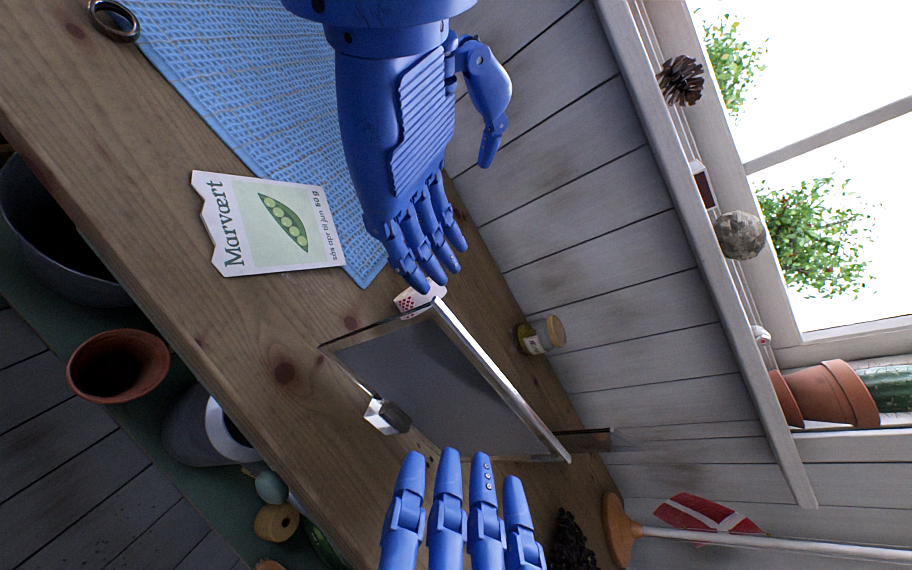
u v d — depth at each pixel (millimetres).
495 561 134
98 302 613
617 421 628
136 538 730
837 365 423
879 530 514
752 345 401
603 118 434
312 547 809
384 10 106
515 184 517
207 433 538
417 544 126
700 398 542
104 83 206
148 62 230
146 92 223
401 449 291
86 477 699
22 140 173
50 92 184
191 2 269
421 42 129
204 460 604
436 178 234
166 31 245
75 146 185
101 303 621
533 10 416
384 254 353
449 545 130
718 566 604
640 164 439
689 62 348
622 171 450
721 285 387
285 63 330
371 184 167
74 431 706
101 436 733
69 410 710
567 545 408
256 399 215
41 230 613
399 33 123
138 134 211
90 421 728
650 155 430
